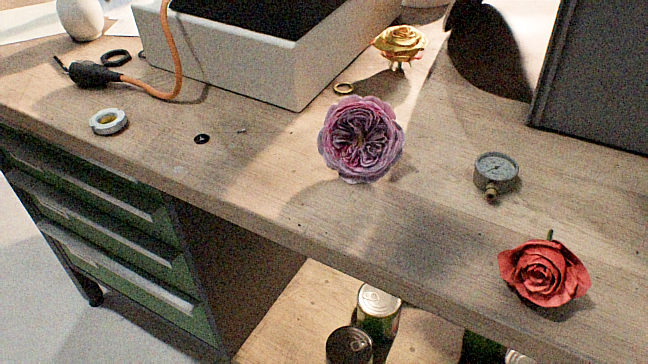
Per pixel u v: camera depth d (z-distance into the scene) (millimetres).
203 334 1153
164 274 1041
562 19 588
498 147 669
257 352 1194
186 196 662
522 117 714
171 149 694
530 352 491
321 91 782
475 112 727
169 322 1230
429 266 535
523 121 708
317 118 732
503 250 546
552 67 624
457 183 623
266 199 617
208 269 968
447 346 1185
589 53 596
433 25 923
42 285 1613
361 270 555
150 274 1090
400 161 657
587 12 570
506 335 494
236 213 621
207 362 1402
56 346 1455
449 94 762
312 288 1318
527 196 603
